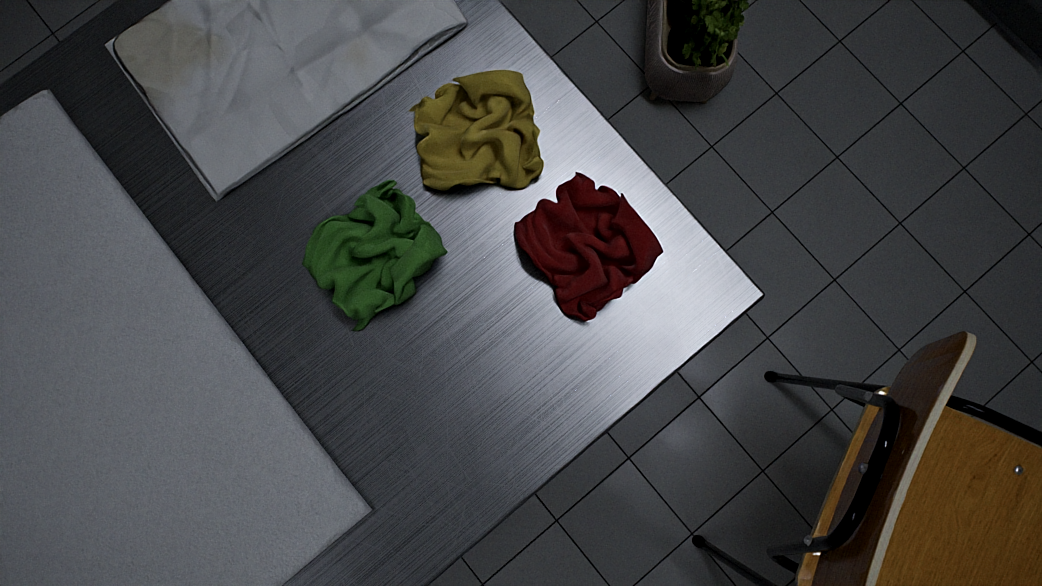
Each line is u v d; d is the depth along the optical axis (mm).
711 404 1457
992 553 992
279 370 599
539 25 1595
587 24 1594
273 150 619
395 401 593
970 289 1489
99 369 591
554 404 592
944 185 1527
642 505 1427
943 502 1004
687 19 1358
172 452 579
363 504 575
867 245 1507
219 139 617
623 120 1557
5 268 605
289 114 620
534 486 581
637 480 1435
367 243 586
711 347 1476
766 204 1524
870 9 1592
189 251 616
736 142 1546
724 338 1479
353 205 621
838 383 1244
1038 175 1527
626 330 601
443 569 572
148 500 573
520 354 599
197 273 613
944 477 1008
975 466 1007
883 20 1588
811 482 1431
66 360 592
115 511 572
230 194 624
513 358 598
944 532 998
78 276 603
